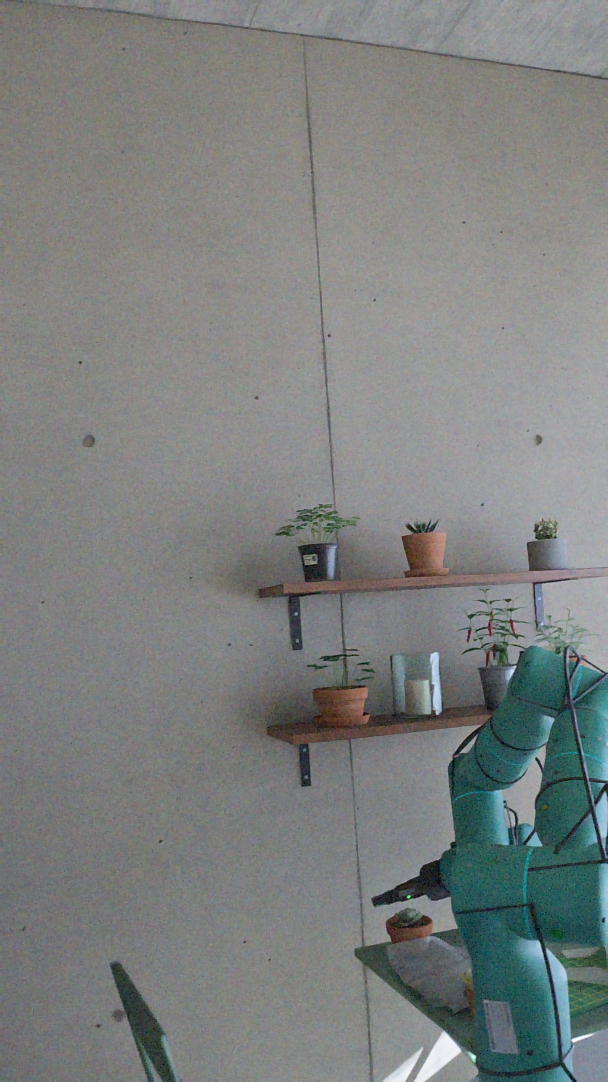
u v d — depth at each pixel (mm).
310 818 2209
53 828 2035
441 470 2402
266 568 2238
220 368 2254
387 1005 2218
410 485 2372
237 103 2337
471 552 2405
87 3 2226
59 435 2125
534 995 1137
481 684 2376
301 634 2243
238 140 2328
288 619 2242
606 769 1299
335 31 2406
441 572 2182
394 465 2365
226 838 2145
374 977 2216
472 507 2418
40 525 2092
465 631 2377
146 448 2181
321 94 2410
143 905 2075
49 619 2078
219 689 2176
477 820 1688
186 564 2182
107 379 2170
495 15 2373
